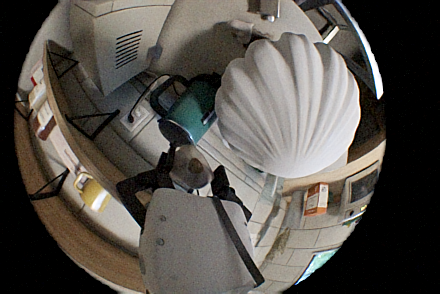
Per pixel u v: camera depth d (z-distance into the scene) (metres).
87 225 0.158
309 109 0.088
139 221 0.057
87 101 0.332
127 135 0.395
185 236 0.052
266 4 0.127
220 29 0.248
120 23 0.154
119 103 0.414
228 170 0.574
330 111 0.072
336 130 0.071
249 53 0.121
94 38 0.126
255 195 0.609
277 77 0.102
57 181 0.150
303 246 0.253
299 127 0.099
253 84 0.130
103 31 0.133
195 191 0.450
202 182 0.145
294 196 0.567
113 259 0.096
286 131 0.111
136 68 0.381
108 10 0.095
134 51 0.291
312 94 0.082
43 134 0.104
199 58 0.347
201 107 0.313
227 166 0.580
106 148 0.334
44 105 0.104
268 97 0.119
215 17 0.226
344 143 0.074
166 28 0.305
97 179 0.133
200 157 0.164
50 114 0.128
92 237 0.125
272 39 0.201
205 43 0.299
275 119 0.120
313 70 0.072
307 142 0.095
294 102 0.098
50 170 0.139
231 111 0.174
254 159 0.185
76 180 0.127
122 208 0.282
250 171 0.631
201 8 0.217
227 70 0.157
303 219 0.502
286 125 0.110
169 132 0.297
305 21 0.111
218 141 0.586
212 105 0.335
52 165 0.156
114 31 0.161
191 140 0.287
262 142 0.143
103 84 0.271
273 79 0.106
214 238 0.056
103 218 0.220
